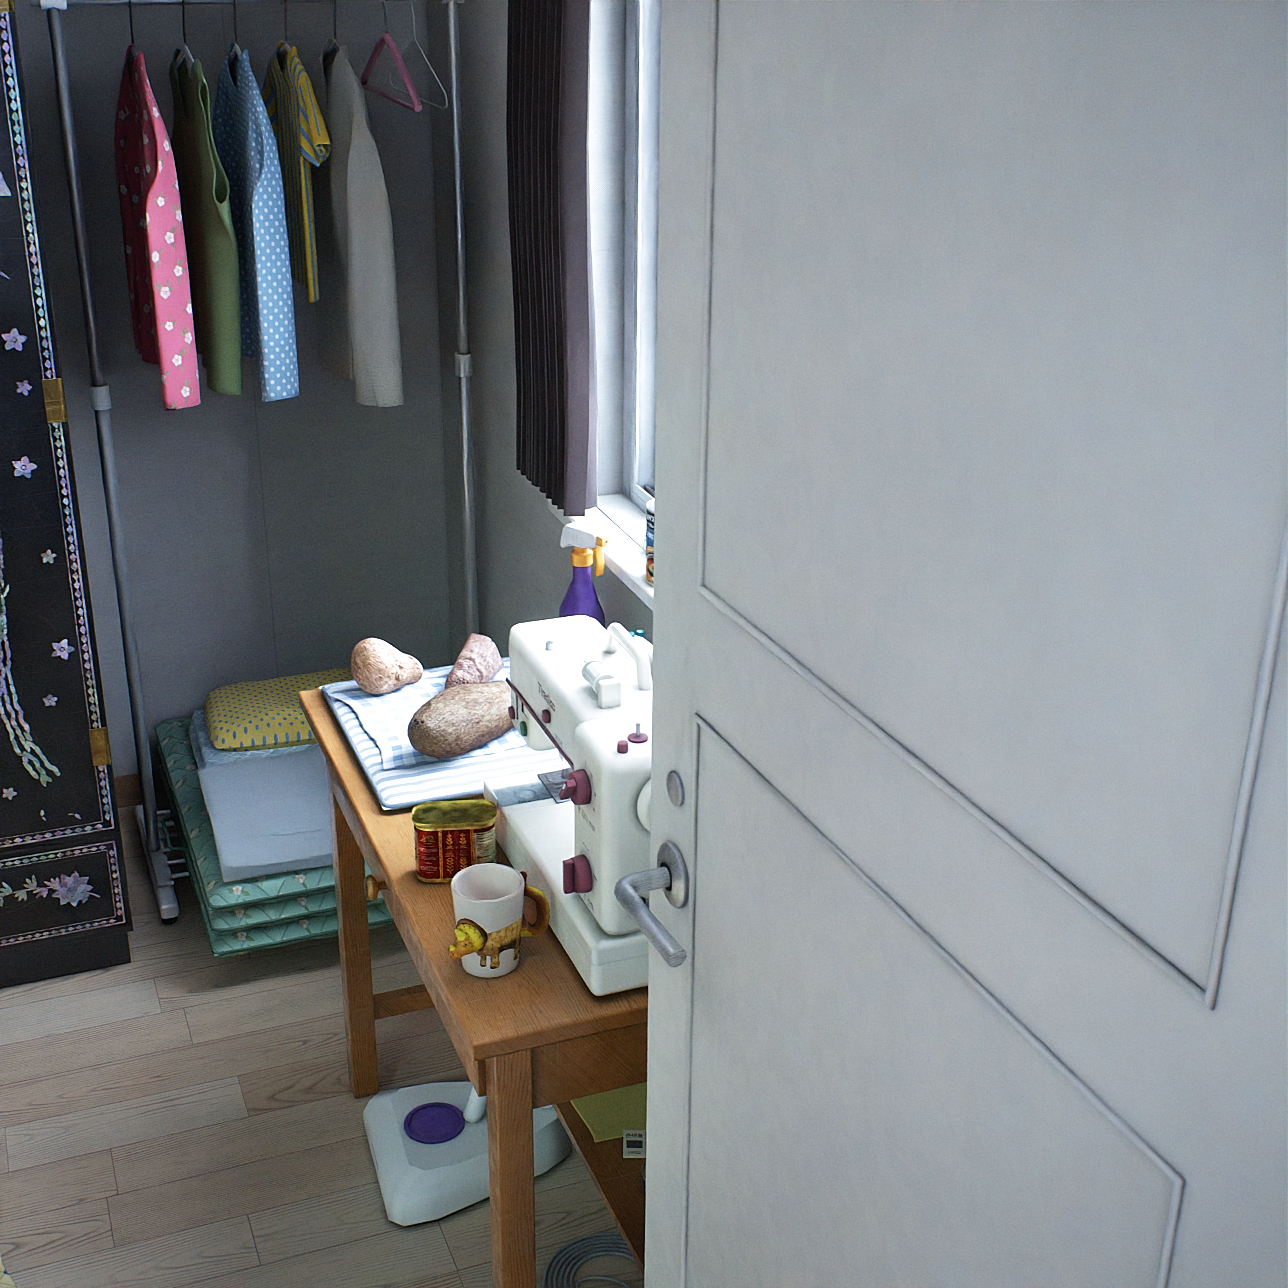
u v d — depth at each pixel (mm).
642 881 1578
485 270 3228
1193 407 860
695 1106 1644
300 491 3623
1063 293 941
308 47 3294
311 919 3130
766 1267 1544
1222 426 843
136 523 3521
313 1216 2600
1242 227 810
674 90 1346
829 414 1199
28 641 2856
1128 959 979
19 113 2550
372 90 3165
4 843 2975
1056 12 910
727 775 1455
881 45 1068
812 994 1369
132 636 3263
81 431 3411
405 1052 2964
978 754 1091
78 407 3391
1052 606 994
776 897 1403
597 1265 2514
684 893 1573
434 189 3482
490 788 2180
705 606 1443
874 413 1143
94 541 3503
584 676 1938
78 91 3176
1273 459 815
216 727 3382
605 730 1846
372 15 3314
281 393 2981
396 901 2100
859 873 1257
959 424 1053
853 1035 1313
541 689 2002
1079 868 1009
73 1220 2588
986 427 1027
